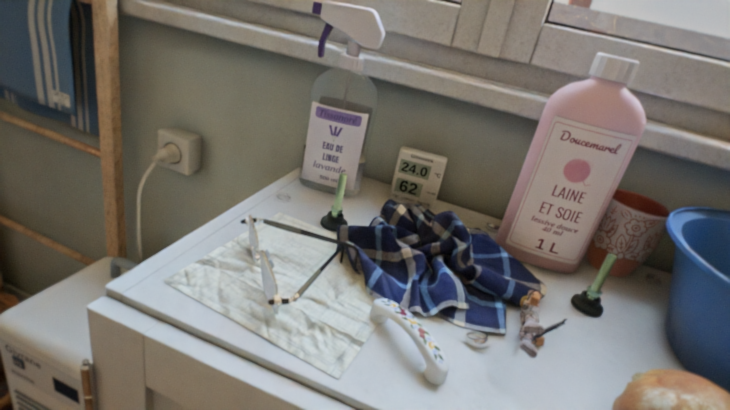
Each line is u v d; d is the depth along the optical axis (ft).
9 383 2.241
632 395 1.055
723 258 1.694
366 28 1.776
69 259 3.551
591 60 1.877
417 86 1.983
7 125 3.243
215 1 2.457
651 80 1.828
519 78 2.070
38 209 3.464
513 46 1.961
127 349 1.164
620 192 1.919
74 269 3.575
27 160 3.303
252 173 2.636
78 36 2.603
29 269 3.802
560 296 1.631
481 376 1.182
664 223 1.697
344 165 1.972
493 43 1.955
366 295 1.401
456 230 1.585
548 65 1.940
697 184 1.868
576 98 1.544
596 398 1.188
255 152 2.576
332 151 1.951
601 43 1.843
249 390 1.052
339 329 1.237
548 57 1.929
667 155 1.869
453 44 2.043
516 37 1.944
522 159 2.080
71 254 3.165
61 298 2.263
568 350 1.352
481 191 2.201
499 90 1.874
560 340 1.390
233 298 1.268
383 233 1.565
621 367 1.326
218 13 2.476
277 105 2.420
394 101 2.192
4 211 3.632
